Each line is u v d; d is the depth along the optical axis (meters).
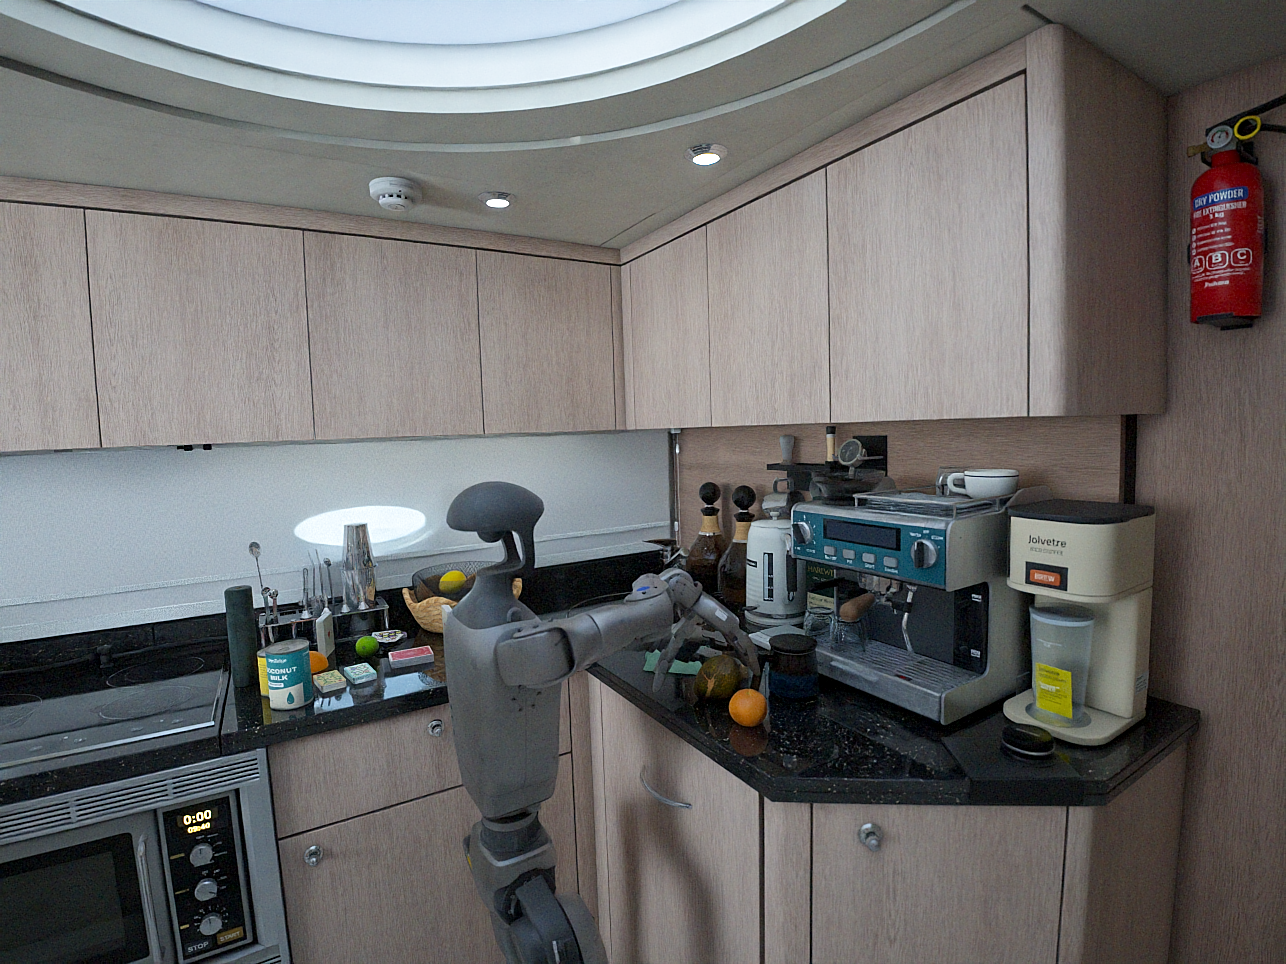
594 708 1.383
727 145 1.148
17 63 0.800
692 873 1.080
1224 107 0.910
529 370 1.670
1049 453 1.132
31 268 1.137
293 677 1.124
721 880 1.006
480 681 0.838
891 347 1.042
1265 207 0.881
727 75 0.934
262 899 1.068
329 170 1.187
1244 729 0.941
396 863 1.200
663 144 1.136
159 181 1.188
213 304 1.296
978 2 0.752
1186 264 0.971
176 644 1.431
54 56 0.794
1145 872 0.946
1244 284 0.849
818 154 1.145
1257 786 0.928
